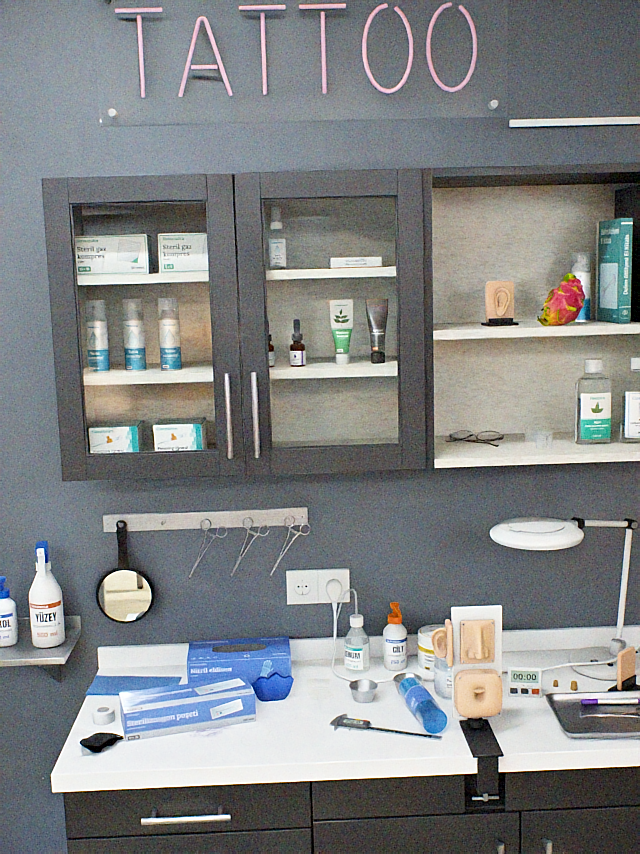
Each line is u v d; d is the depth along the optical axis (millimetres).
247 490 2328
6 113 2176
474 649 1939
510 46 2193
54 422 2286
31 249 2224
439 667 2166
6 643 2249
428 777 1920
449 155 2225
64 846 2451
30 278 2234
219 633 2380
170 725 2011
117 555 2341
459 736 1973
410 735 1976
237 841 1927
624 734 1938
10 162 2193
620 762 1907
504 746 1926
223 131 2199
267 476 2325
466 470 2340
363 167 2222
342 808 1924
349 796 1921
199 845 1925
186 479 2319
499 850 1904
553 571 2387
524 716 2052
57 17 2149
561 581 2391
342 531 2352
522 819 1942
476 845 1947
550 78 2207
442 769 1896
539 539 2031
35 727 2400
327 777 1890
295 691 2206
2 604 2241
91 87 2174
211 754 1928
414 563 2371
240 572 2359
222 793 1910
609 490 2360
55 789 1874
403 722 2040
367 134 2212
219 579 2359
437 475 2339
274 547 2352
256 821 1922
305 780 1890
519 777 1927
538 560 2381
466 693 1946
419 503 2348
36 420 2284
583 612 2406
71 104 2178
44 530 2325
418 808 1930
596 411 2110
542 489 2354
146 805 1908
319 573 2355
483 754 1885
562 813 1943
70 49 2161
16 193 2204
